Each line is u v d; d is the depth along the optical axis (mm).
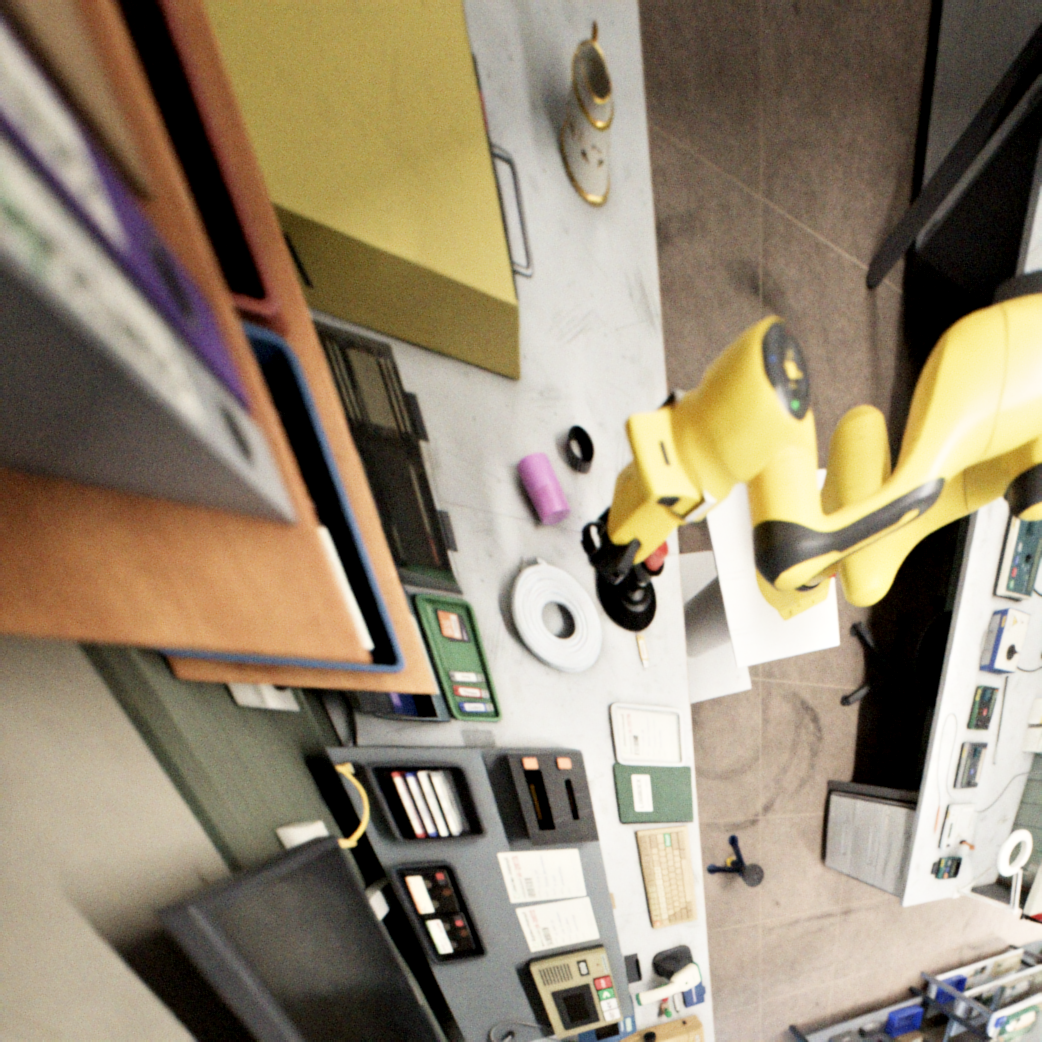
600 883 919
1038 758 1770
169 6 296
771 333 393
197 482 236
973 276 1423
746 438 439
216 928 321
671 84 1054
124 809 368
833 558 559
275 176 473
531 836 759
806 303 1347
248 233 343
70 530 246
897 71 1220
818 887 2485
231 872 469
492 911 842
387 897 775
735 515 923
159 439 202
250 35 436
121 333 163
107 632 267
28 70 150
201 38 327
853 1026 3028
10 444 209
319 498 442
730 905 2246
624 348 753
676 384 1291
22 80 146
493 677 867
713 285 1236
